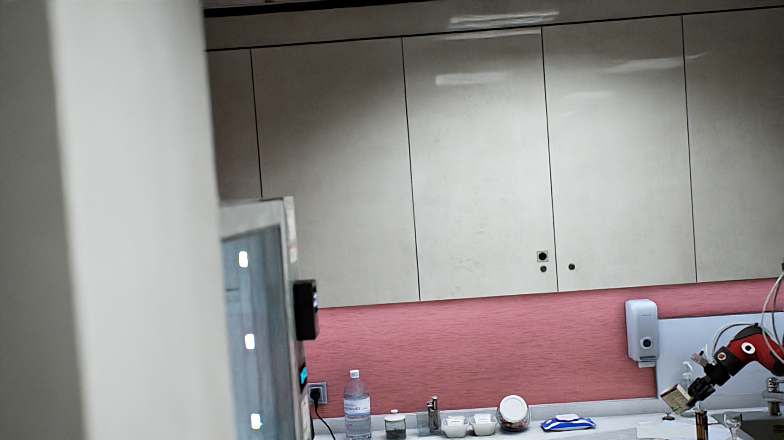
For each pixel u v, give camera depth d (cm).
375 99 305.2
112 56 77.3
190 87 105.2
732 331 337.2
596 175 304.8
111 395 71.1
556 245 306.1
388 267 307.6
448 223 306.5
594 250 305.9
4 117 65.5
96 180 71.1
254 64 305.6
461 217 306.4
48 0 65.0
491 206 306.0
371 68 304.8
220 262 114.8
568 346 340.3
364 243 307.5
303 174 306.9
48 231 65.8
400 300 308.1
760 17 301.3
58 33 65.4
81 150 68.3
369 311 341.3
